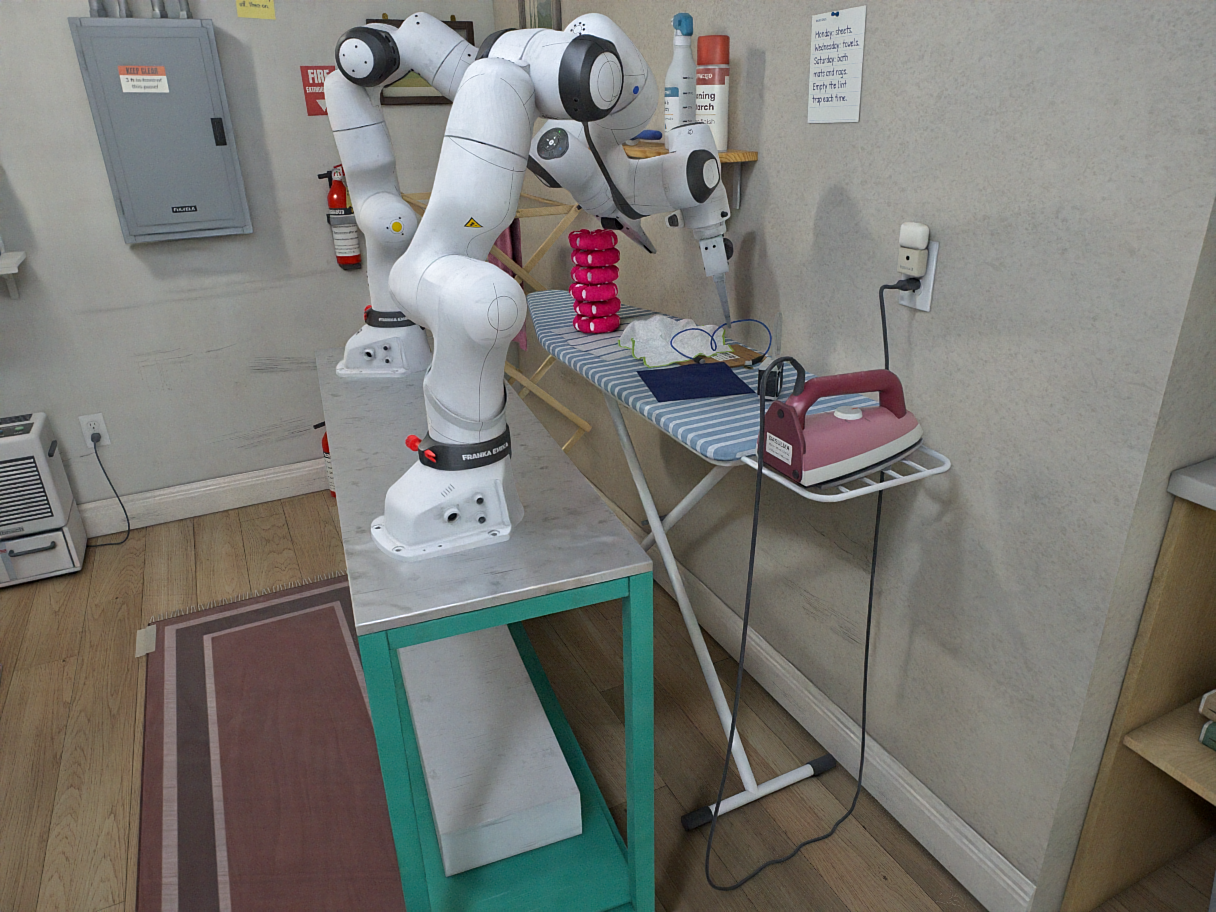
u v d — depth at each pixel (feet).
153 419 9.411
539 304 7.249
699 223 5.027
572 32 3.766
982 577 4.584
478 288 3.308
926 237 4.372
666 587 8.230
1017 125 3.852
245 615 7.987
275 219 9.242
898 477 4.069
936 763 5.226
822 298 5.329
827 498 3.861
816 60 4.942
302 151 9.122
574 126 5.415
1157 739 4.294
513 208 3.548
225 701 6.854
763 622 6.780
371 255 5.871
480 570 3.634
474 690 5.666
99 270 8.675
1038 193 3.825
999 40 3.849
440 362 3.565
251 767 6.172
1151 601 4.019
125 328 8.968
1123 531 3.777
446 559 3.726
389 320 6.081
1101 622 3.971
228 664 7.301
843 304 5.162
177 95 8.138
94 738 6.516
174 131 8.232
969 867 5.074
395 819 3.704
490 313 3.327
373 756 6.248
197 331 9.292
